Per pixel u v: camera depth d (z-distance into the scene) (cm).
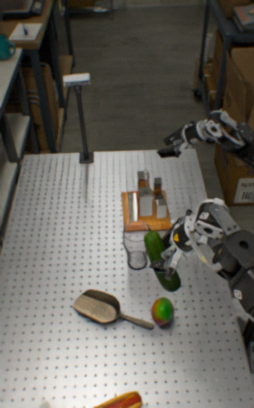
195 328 110.1
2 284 120.9
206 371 101.9
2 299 117.3
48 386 99.9
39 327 111.0
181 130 121.5
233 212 245.7
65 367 103.4
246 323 133.2
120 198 146.0
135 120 316.8
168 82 358.0
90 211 141.6
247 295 65.9
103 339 108.2
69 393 98.6
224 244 69.5
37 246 131.0
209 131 110.7
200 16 464.0
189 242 76.7
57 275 122.9
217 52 292.2
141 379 100.7
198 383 99.8
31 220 139.0
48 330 110.3
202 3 483.7
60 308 115.0
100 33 434.5
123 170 156.8
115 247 130.2
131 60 388.9
